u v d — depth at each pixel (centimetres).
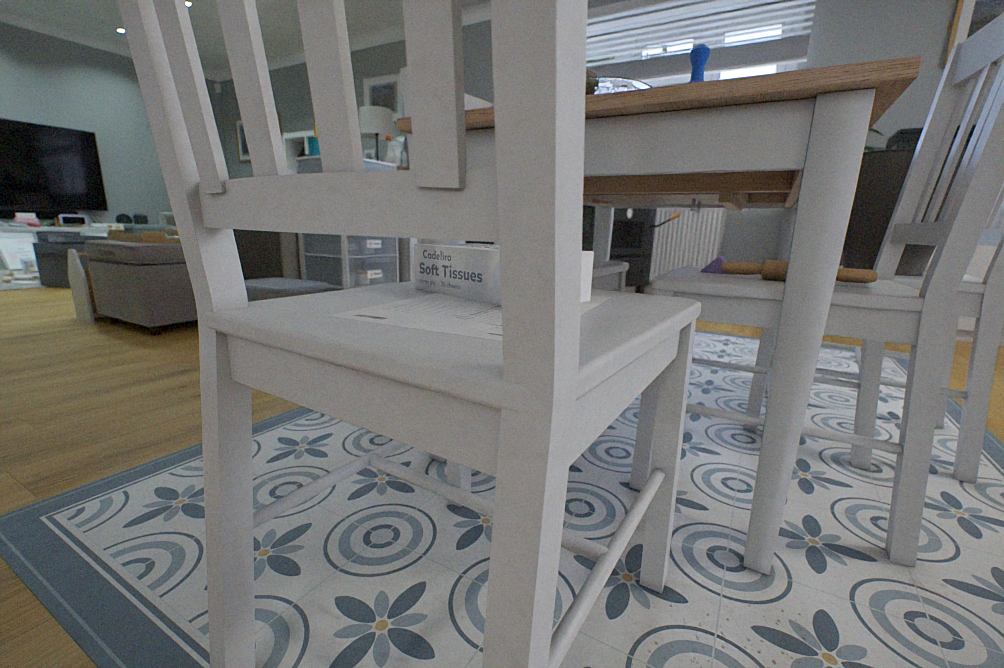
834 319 76.0
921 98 269.0
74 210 492.1
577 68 22.0
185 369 165.8
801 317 64.0
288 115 542.5
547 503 27.0
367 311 46.0
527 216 23.1
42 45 454.0
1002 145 62.3
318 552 75.9
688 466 107.5
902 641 62.5
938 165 88.4
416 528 82.7
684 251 338.4
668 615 65.5
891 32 270.0
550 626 30.7
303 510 86.8
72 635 59.6
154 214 556.1
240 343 44.3
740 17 319.0
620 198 131.3
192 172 40.8
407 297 55.8
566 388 26.9
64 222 475.6
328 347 35.2
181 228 42.9
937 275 68.1
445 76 23.5
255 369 43.7
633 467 96.8
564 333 25.4
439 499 91.6
